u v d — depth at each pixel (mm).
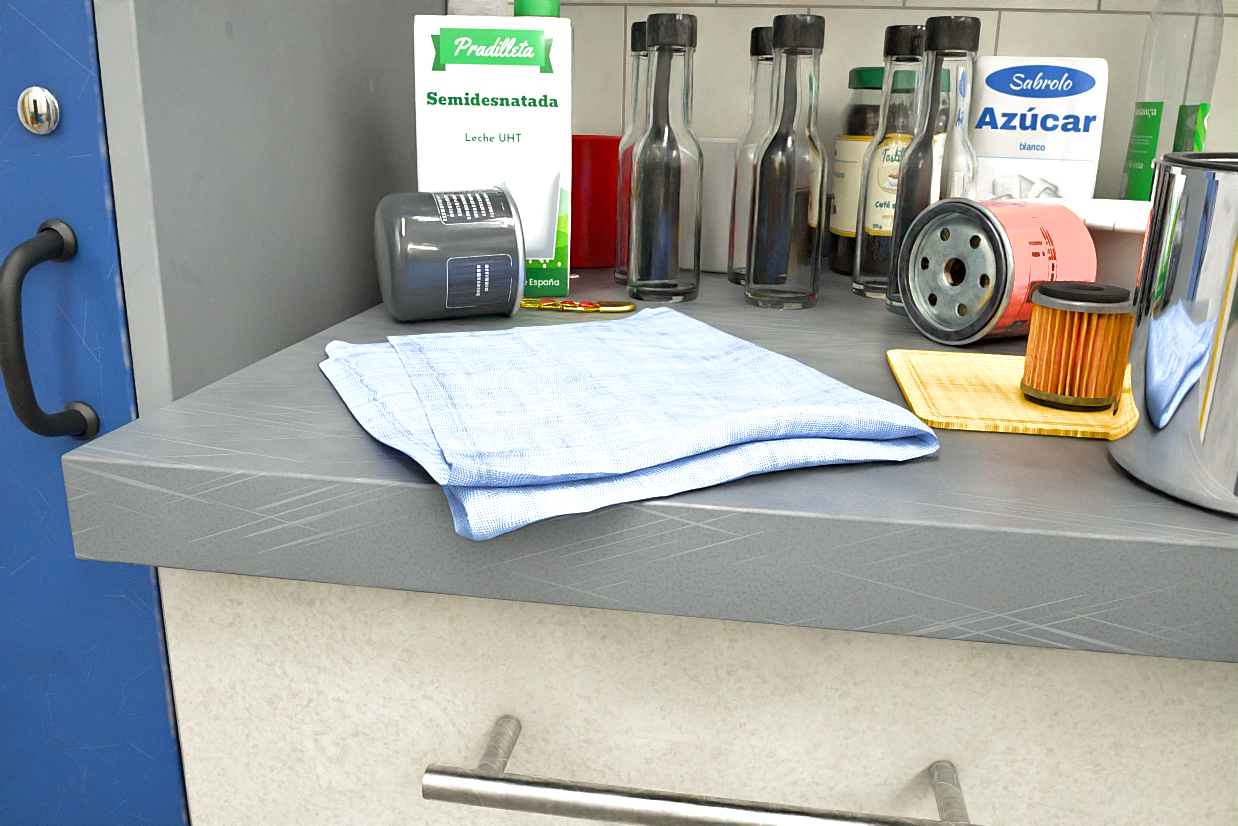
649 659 362
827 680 354
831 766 363
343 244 674
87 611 529
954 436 371
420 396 381
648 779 376
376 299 738
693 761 371
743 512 298
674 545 304
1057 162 700
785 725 361
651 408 367
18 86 453
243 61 530
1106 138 797
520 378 407
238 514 324
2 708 557
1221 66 770
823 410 327
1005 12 782
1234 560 280
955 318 518
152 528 331
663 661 361
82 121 453
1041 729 347
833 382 391
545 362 431
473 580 318
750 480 321
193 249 496
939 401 405
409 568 320
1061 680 341
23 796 573
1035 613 293
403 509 315
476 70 587
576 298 631
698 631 356
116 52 442
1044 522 292
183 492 325
